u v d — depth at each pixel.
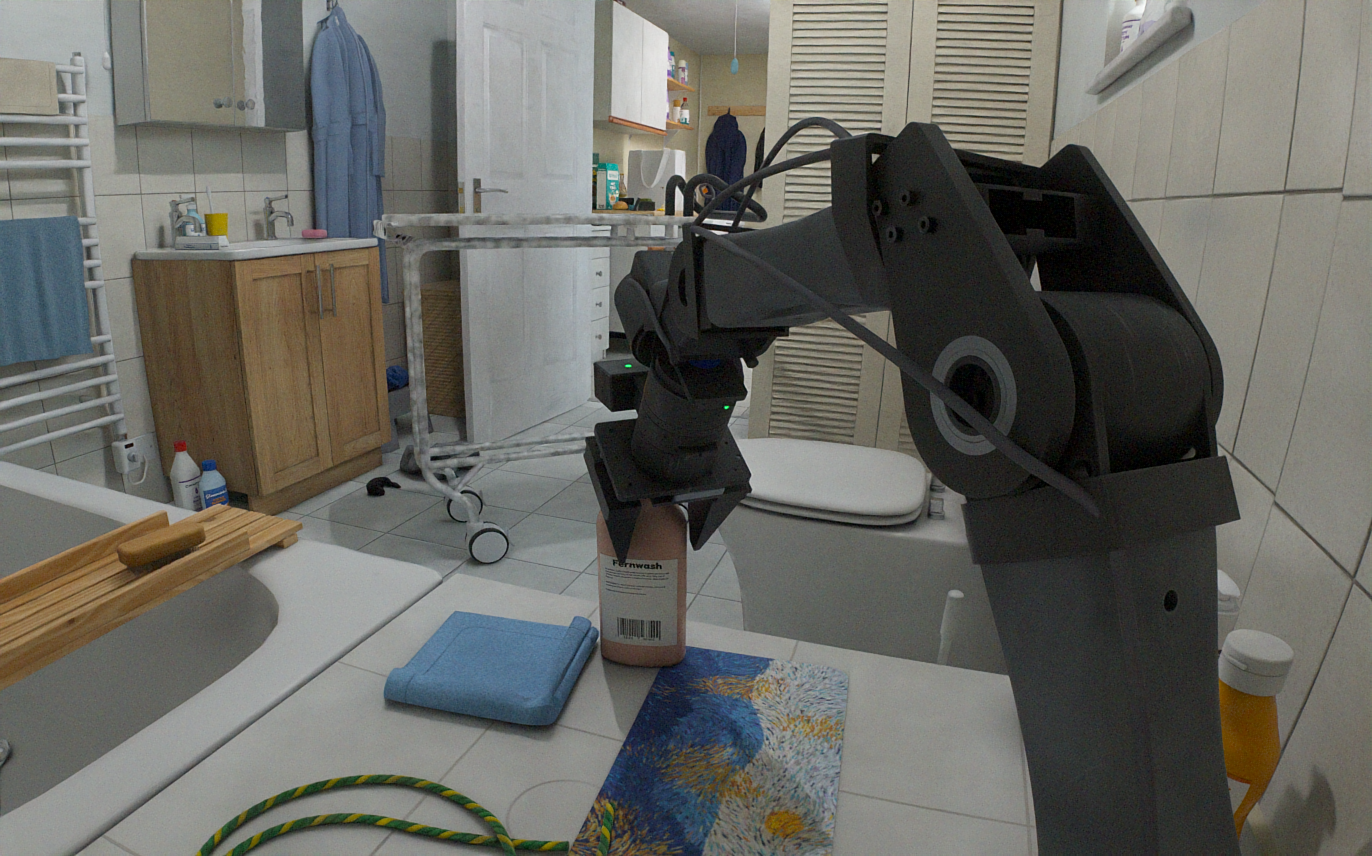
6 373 1.791
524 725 0.599
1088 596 0.200
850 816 0.506
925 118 2.176
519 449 2.965
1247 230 0.654
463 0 2.402
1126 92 1.175
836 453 1.598
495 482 2.617
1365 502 0.418
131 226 2.080
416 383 1.923
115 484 2.151
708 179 2.033
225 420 2.135
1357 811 0.358
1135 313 0.215
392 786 0.524
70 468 2.003
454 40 3.338
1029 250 0.265
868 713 0.620
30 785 0.976
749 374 4.337
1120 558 0.186
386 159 3.106
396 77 3.080
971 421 0.212
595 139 4.958
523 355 3.099
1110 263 0.247
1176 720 0.204
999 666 1.412
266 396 2.144
